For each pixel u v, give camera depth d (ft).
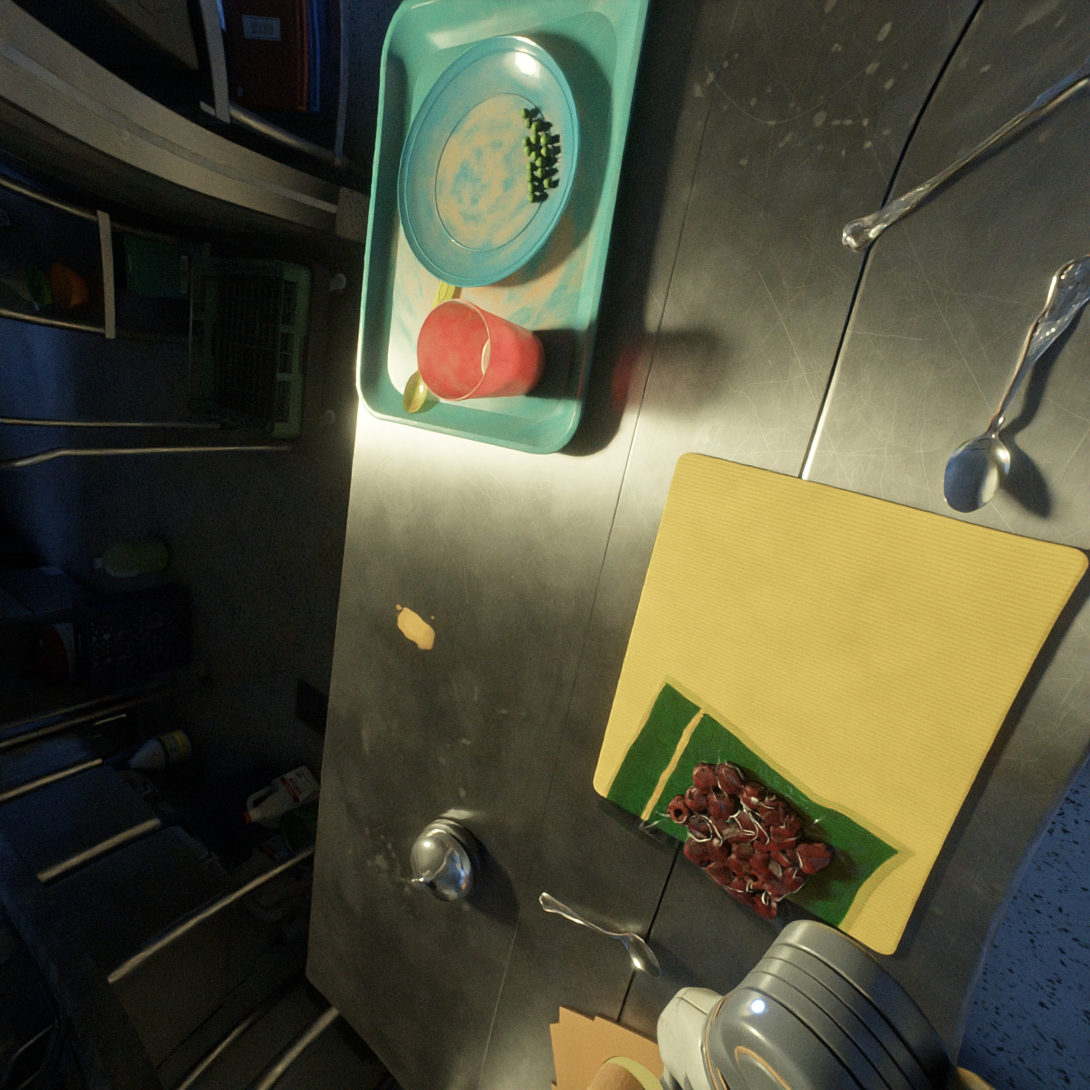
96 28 4.554
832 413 1.348
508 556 1.902
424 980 2.464
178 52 4.384
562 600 1.814
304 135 5.617
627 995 1.906
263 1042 6.674
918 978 1.423
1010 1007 4.023
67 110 3.963
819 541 1.391
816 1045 0.816
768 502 1.440
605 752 1.794
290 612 7.697
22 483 12.384
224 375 6.804
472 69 1.662
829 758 1.445
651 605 1.643
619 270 1.570
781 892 1.522
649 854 1.777
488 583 1.962
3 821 6.265
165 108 4.273
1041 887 3.799
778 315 1.379
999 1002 4.044
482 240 1.758
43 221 6.481
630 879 1.826
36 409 11.404
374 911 2.578
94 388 9.943
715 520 1.515
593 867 1.896
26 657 10.051
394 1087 6.493
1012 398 1.150
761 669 1.506
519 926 2.113
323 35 5.297
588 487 1.711
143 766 9.303
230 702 8.865
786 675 1.475
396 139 1.869
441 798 2.233
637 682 1.701
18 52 3.845
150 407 8.957
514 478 1.846
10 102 3.865
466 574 2.009
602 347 1.627
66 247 6.357
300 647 7.688
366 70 5.762
